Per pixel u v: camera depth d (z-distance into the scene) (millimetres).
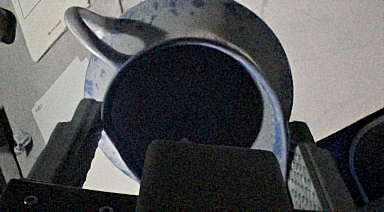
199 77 242
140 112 247
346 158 1402
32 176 132
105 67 196
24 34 869
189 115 249
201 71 240
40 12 826
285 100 206
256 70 170
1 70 971
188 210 75
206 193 81
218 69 240
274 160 94
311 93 536
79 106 180
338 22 501
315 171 153
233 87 244
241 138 249
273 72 197
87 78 208
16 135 932
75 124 164
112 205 106
